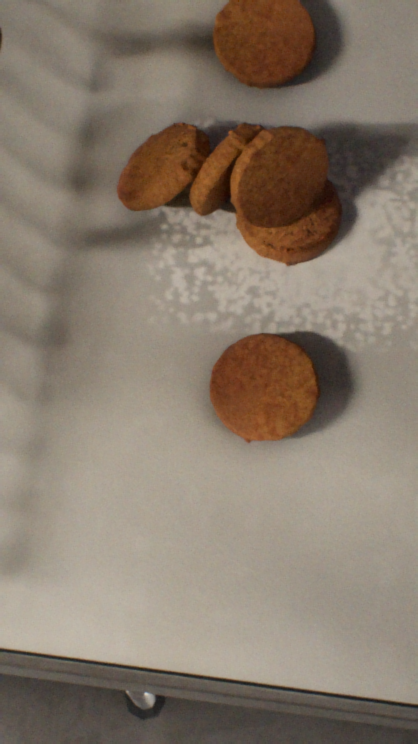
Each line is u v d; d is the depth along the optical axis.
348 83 0.842
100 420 0.799
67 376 0.804
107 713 0.896
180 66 0.845
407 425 0.796
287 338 0.808
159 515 0.787
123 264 0.819
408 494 0.788
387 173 0.829
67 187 0.829
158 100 0.841
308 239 0.810
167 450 0.795
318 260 0.818
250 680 0.766
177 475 0.791
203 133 0.804
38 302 0.814
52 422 0.799
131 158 0.820
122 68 0.845
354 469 0.791
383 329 0.809
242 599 0.776
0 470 0.793
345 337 0.808
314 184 0.801
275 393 0.787
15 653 0.791
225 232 0.822
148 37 0.850
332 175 0.829
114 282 0.816
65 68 0.846
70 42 0.849
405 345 0.807
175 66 0.845
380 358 0.805
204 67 0.845
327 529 0.784
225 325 0.810
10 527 0.786
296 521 0.785
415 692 0.764
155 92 0.842
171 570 0.780
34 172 0.832
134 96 0.841
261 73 0.829
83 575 0.780
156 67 0.845
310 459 0.793
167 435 0.796
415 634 0.771
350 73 0.843
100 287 0.816
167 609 0.775
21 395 0.802
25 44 0.849
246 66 0.830
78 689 0.900
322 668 0.767
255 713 0.895
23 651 0.775
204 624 0.773
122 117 0.839
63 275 0.818
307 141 0.784
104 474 0.792
